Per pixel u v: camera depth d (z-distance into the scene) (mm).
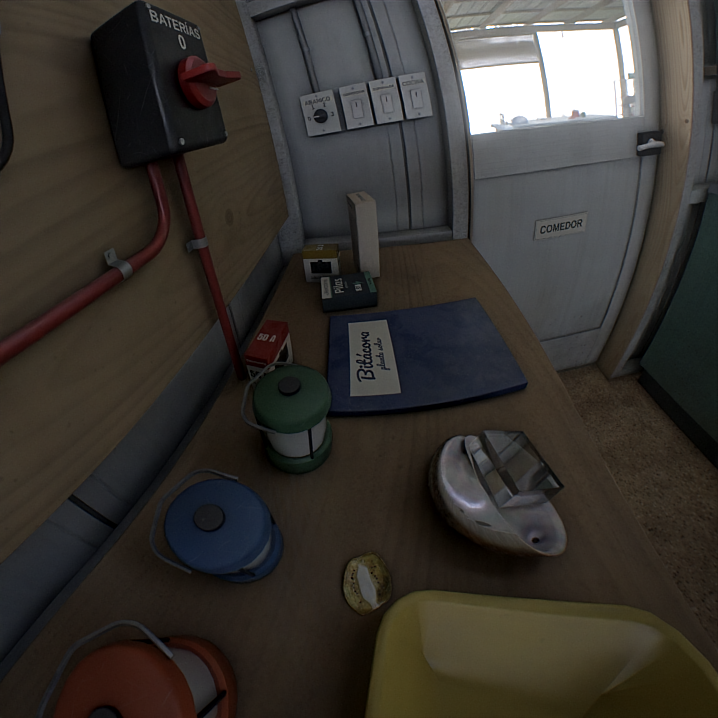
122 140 245
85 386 189
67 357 182
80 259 211
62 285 193
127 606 77
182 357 305
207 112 275
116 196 255
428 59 565
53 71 200
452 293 403
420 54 571
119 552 136
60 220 200
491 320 298
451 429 185
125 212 263
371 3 584
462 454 137
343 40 659
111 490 228
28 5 172
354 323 425
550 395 133
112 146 256
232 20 600
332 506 163
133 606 78
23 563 93
